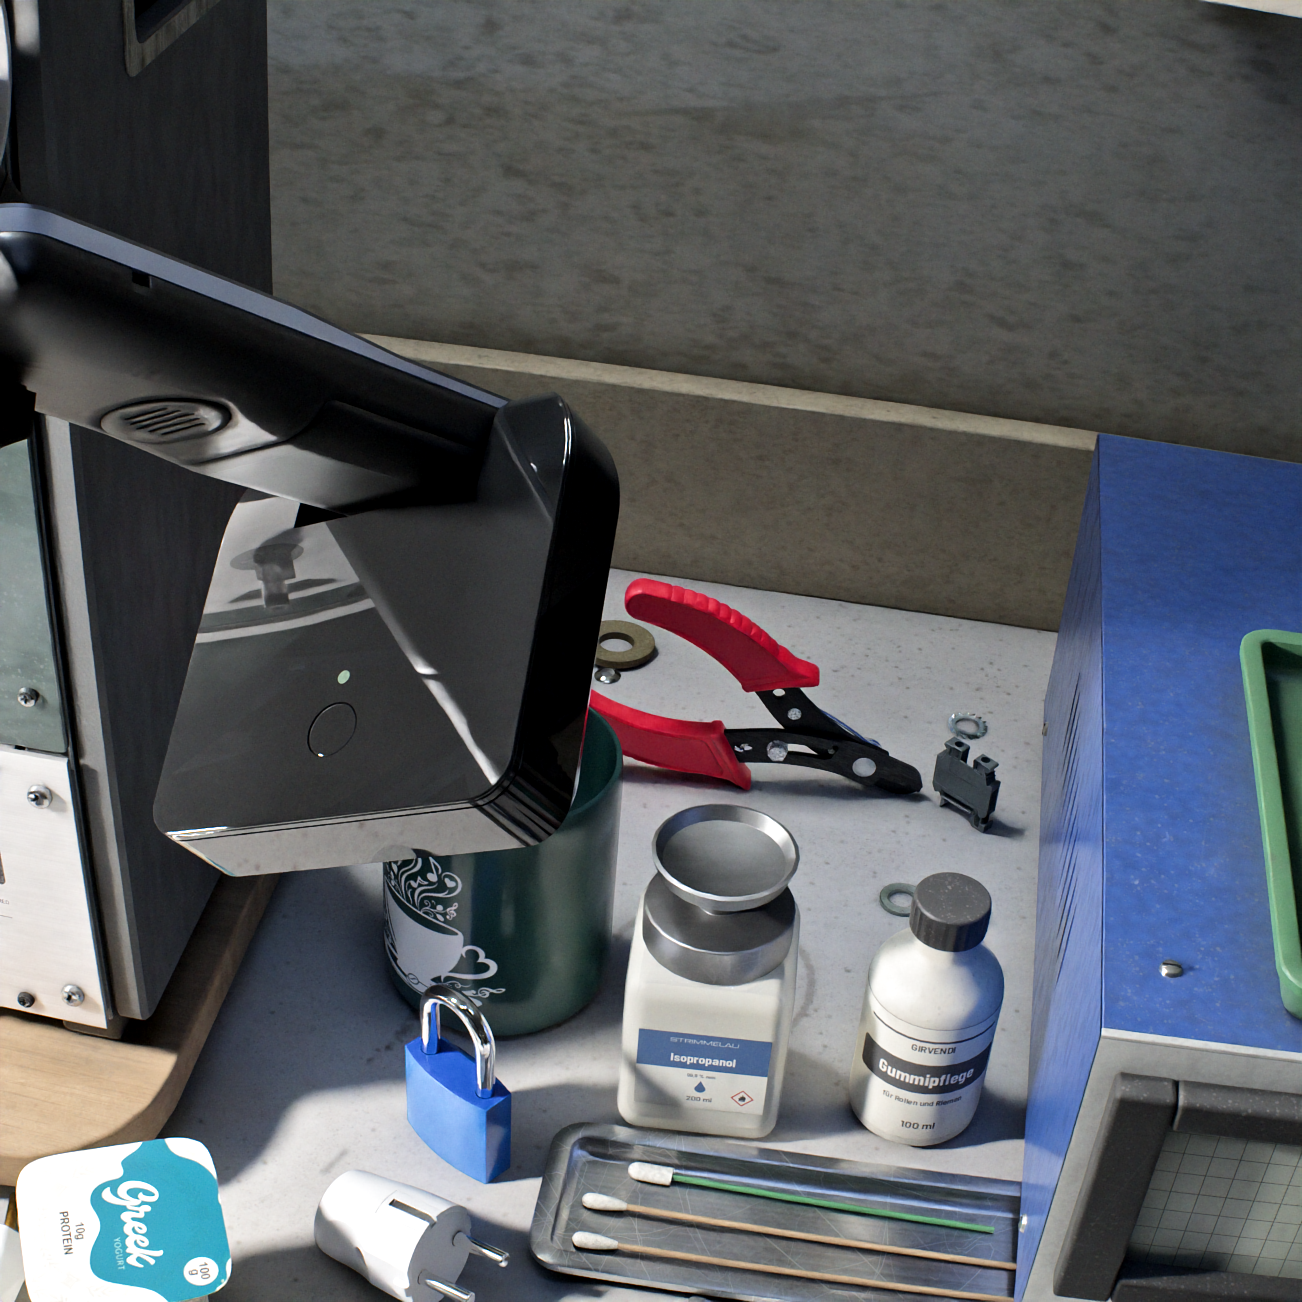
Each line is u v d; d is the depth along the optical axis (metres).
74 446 0.549
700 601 0.833
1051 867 0.773
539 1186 0.698
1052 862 0.772
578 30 0.879
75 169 0.515
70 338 0.347
